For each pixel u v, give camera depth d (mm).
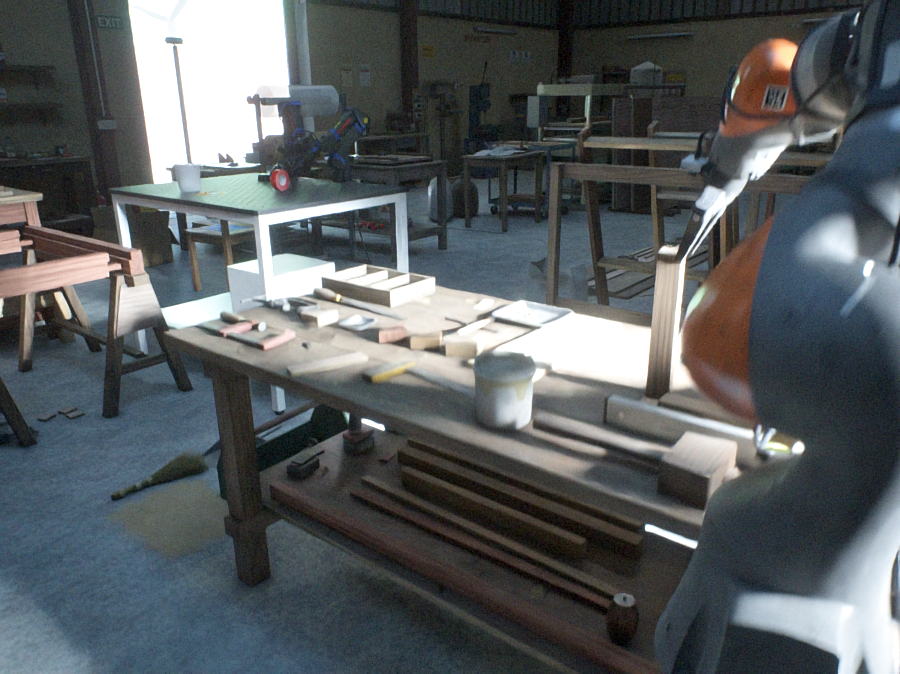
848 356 561
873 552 615
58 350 3975
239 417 1878
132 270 3012
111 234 5808
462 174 7963
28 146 6931
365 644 1822
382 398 1447
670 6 12588
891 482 578
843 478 593
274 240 5899
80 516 2395
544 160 14260
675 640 743
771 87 1065
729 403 653
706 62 12354
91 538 2274
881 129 656
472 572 1715
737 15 11939
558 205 3376
